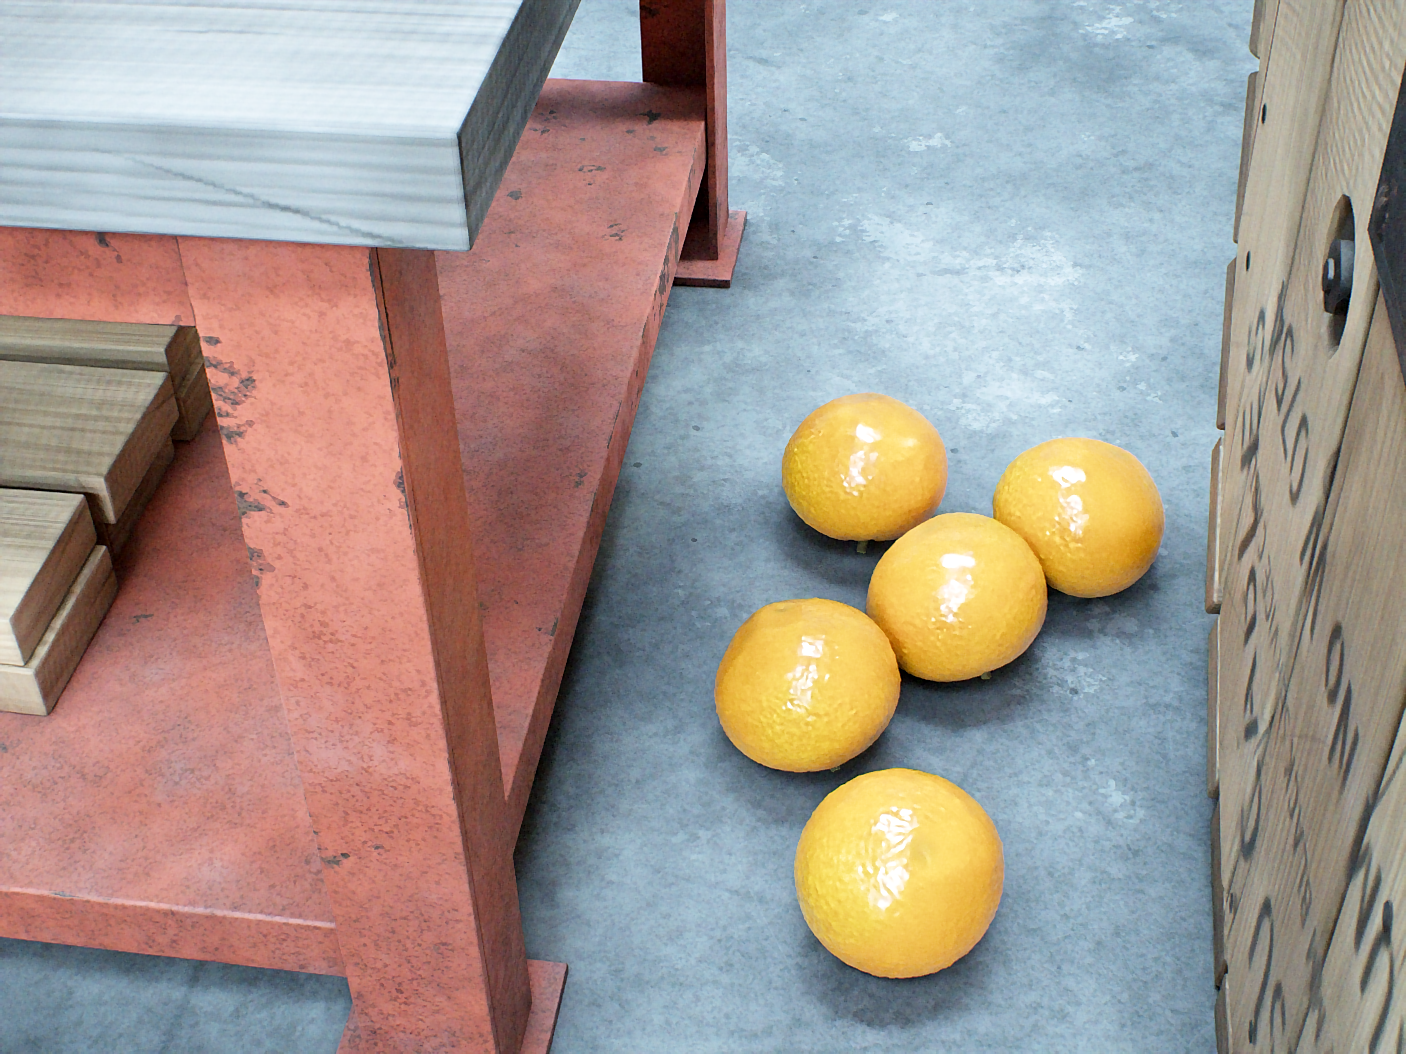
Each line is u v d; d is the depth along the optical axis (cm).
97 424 79.0
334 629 54.7
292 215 43.9
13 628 70.3
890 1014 73.7
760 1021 73.6
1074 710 85.9
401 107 42.8
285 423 50.0
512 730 72.0
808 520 92.4
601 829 81.2
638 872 79.3
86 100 43.4
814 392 104.8
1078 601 91.5
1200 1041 72.4
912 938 71.0
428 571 53.7
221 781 70.3
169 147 43.1
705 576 93.4
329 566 53.1
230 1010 74.4
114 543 79.4
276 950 66.5
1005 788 82.5
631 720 86.1
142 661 75.2
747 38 138.2
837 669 78.5
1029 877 78.7
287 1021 74.0
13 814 69.2
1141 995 74.1
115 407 79.8
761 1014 73.8
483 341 91.7
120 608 77.6
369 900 62.8
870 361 107.0
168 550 80.4
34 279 48.7
